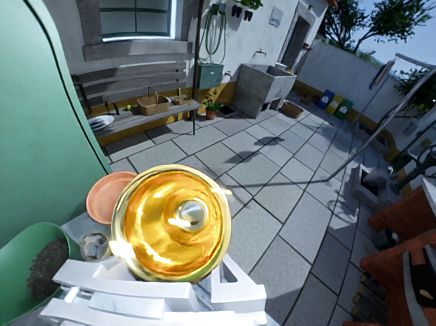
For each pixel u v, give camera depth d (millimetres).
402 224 1319
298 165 2173
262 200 1617
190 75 1985
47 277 293
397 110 1135
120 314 52
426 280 621
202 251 127
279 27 2533
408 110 3023
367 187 1966
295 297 1024
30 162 259
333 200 1823
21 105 192
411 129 2432
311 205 1697
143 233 126
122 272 88
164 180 125
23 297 239
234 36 2025
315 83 4579
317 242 1384
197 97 2265
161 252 127
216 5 1503
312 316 930
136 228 118
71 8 719
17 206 268
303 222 1518
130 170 1547
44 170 298
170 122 2284
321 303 1002
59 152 310
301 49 3723
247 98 2795
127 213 108
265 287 1052
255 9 1895
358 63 3459
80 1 720
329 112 4395
